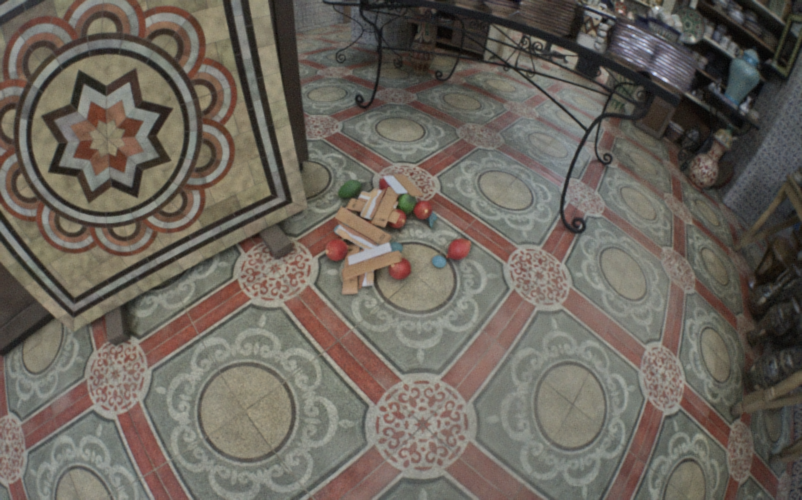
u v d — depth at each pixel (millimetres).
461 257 949
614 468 468
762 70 798
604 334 764
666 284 867
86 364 665
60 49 372
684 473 363
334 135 1518
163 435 573
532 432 595
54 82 399
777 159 746
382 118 1652
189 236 841
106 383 639
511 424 619
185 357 737
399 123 1615
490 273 951
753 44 764
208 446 575
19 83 337
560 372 700
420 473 554
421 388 707
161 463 519
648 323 763
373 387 711
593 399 626
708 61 1200
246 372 725
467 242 945
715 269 888
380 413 663
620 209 1182
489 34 2387
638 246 1016
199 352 752
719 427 407
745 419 365
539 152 1479
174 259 843
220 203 856
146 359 715
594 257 984
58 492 356
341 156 1388
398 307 873
